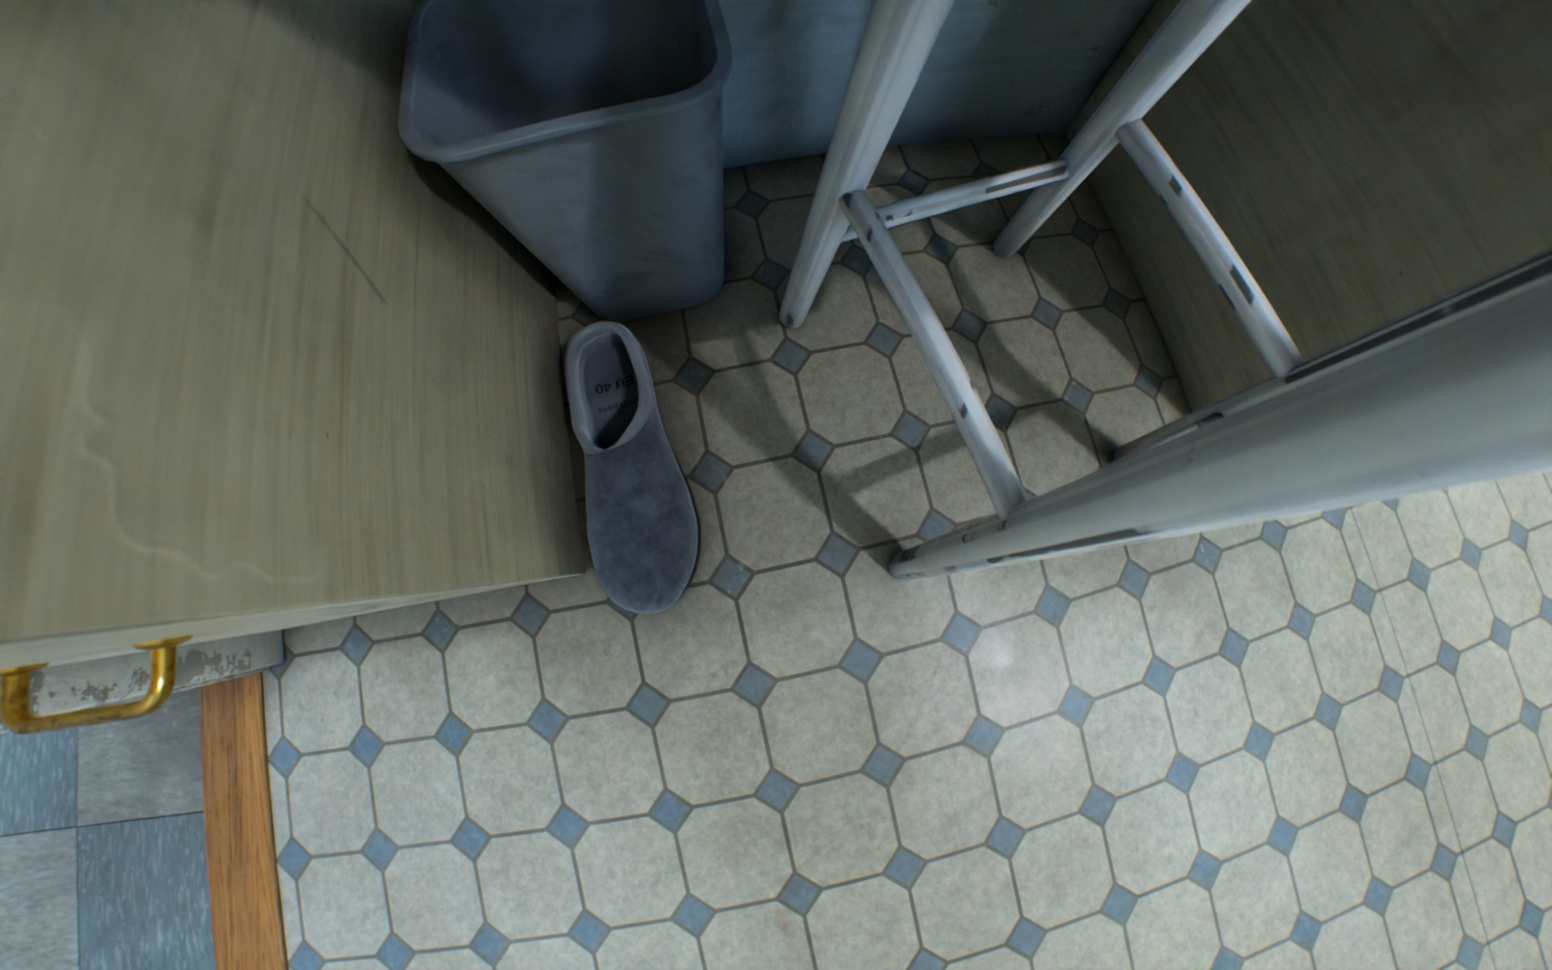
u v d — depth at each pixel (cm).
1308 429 8.0
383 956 32.0
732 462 41.1
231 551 11.4
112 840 33.2
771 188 47.1
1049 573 39.2
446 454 22.9
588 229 28.6
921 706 36.9
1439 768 34.9
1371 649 37.4
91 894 32.1
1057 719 36.6
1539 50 16.7
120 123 9.8
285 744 35.5
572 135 21.0
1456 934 31.7
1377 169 23.9
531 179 23.1
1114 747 36.0
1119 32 37.4
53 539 7.8
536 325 38.1
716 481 40.7
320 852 33.6
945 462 41.2
